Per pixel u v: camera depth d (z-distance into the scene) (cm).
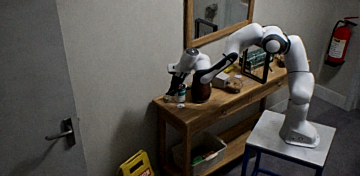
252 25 195.9
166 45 239.3
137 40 224.0
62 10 188.1
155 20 224.9
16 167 196.4
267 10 281.8
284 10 293.9
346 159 307.1
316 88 377.1
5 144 186.5
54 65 175.7
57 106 187.8
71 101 189.7
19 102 177.9
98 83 222.0
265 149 219.9
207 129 308.0
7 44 161.5
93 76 217.6
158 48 236.6
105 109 234.5
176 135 287.9
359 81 339.2
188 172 259.1
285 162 308.8
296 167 303.5
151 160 284.4
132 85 238.3
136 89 241.9
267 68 251.8
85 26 199.7
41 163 201.8
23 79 172.8
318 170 207.9
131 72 232.8
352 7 319.6
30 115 184.0
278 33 192.0
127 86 236.2
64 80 181.9
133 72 233.8
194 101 245.9
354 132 333.1
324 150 214.8
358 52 330.0
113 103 236.0
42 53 170.2
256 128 234.5
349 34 321.2
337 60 334.4
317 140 220.6
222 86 253.5
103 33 208.1
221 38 266.5
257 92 263.0
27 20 159.8
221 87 254.3
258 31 194.6
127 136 257.2
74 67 207.4
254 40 196.9
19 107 179.3
